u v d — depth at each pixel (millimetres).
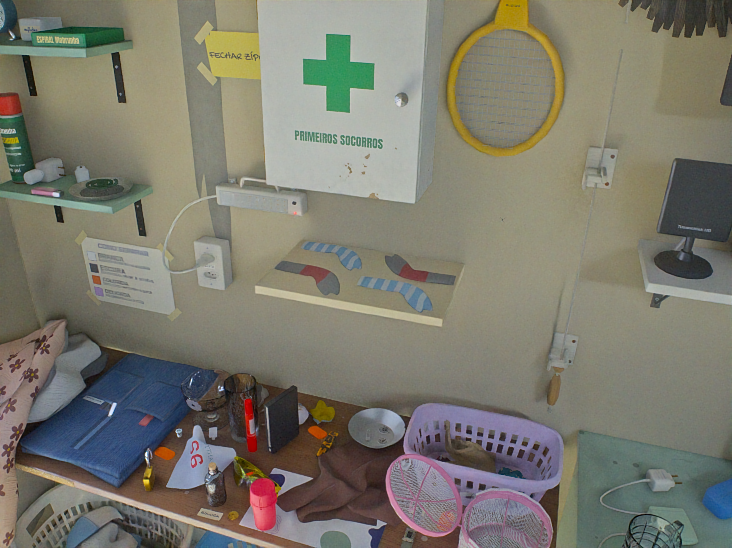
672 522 1113
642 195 1107
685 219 993
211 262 1421
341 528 1186
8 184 1429
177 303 1581
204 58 1249
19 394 1342
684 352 1214
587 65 1041
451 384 1426
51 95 1413
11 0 1265
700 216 984
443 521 1205
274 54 1057
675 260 1022
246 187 1327
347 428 1448
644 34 992
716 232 987
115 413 1425
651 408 1293
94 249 1583
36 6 1320
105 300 1654
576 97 1069
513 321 1303
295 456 1361
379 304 1119
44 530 1851
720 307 1152
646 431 1321
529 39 1051
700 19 940
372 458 1357
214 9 1197
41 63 1382
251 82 1246
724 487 1172
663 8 948
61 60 1362
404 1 953
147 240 1518
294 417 1386
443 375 1422
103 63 1331
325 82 1051
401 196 1103
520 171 1159
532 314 1282
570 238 1185
